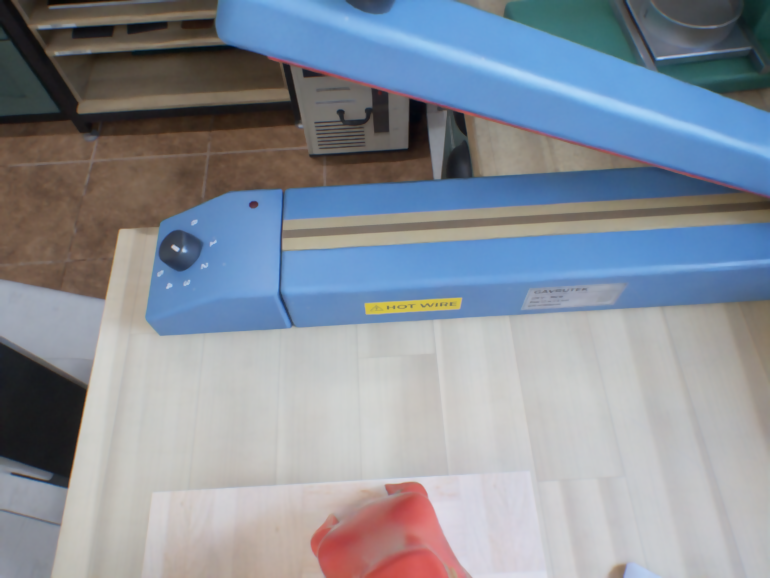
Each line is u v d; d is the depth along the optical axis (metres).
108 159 1.651
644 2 0.538
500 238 0.351
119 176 1.618
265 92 1.594
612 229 0.349
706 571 0.315
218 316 0.361
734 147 0.276
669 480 0.338
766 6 0.512
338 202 0.369
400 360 0.378
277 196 0.372
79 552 0.330
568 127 0.258
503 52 0.232
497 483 0.339
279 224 0.362
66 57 1.525
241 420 0.363
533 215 0.355
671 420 0.354
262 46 0.212
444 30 0.224
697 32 0.508
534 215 0.355
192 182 1.599
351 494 0.339
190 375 0.378
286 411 0.365
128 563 0.327
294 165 1.616
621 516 0.330
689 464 0.342
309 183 1.584
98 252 1.501
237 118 1.707
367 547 0.233
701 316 0.386
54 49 1.429
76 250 1.507
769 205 0.353
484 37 0.232
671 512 0.330
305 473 0.347
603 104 0.248
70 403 0.661
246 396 0.370
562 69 0.244
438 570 0.199
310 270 0.346
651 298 0.369
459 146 0.786
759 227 0.349
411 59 0.221
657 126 0.260
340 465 0.348
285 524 0.333
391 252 0.350
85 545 0.332
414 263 0.346
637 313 0.389
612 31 0.554
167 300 0.362
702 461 0.342
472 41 0.227
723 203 0.355
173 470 0.350
